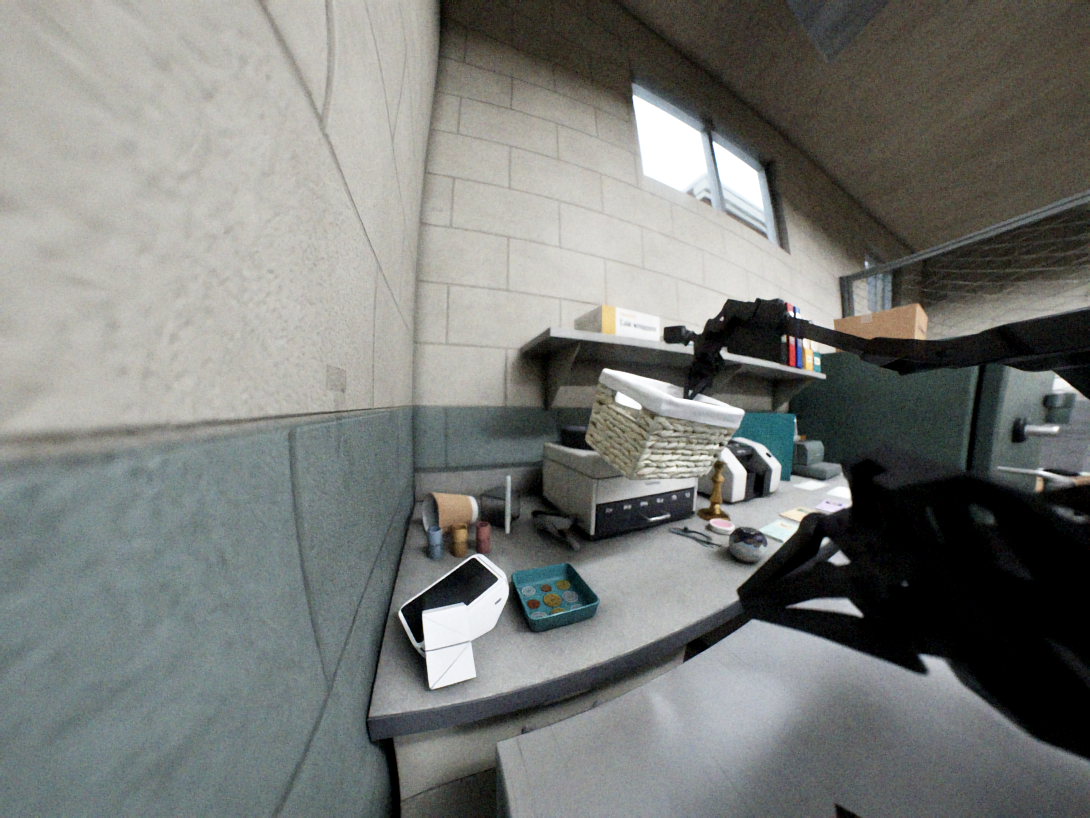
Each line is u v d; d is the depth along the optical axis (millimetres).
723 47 1113
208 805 73
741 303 454
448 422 848
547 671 272
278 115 98
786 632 287
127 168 54
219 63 74
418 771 248
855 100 1310
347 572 221
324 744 131
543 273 924
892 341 274
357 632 226
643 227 1055
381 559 354
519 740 200
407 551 529
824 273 1662
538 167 902
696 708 214
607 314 761
